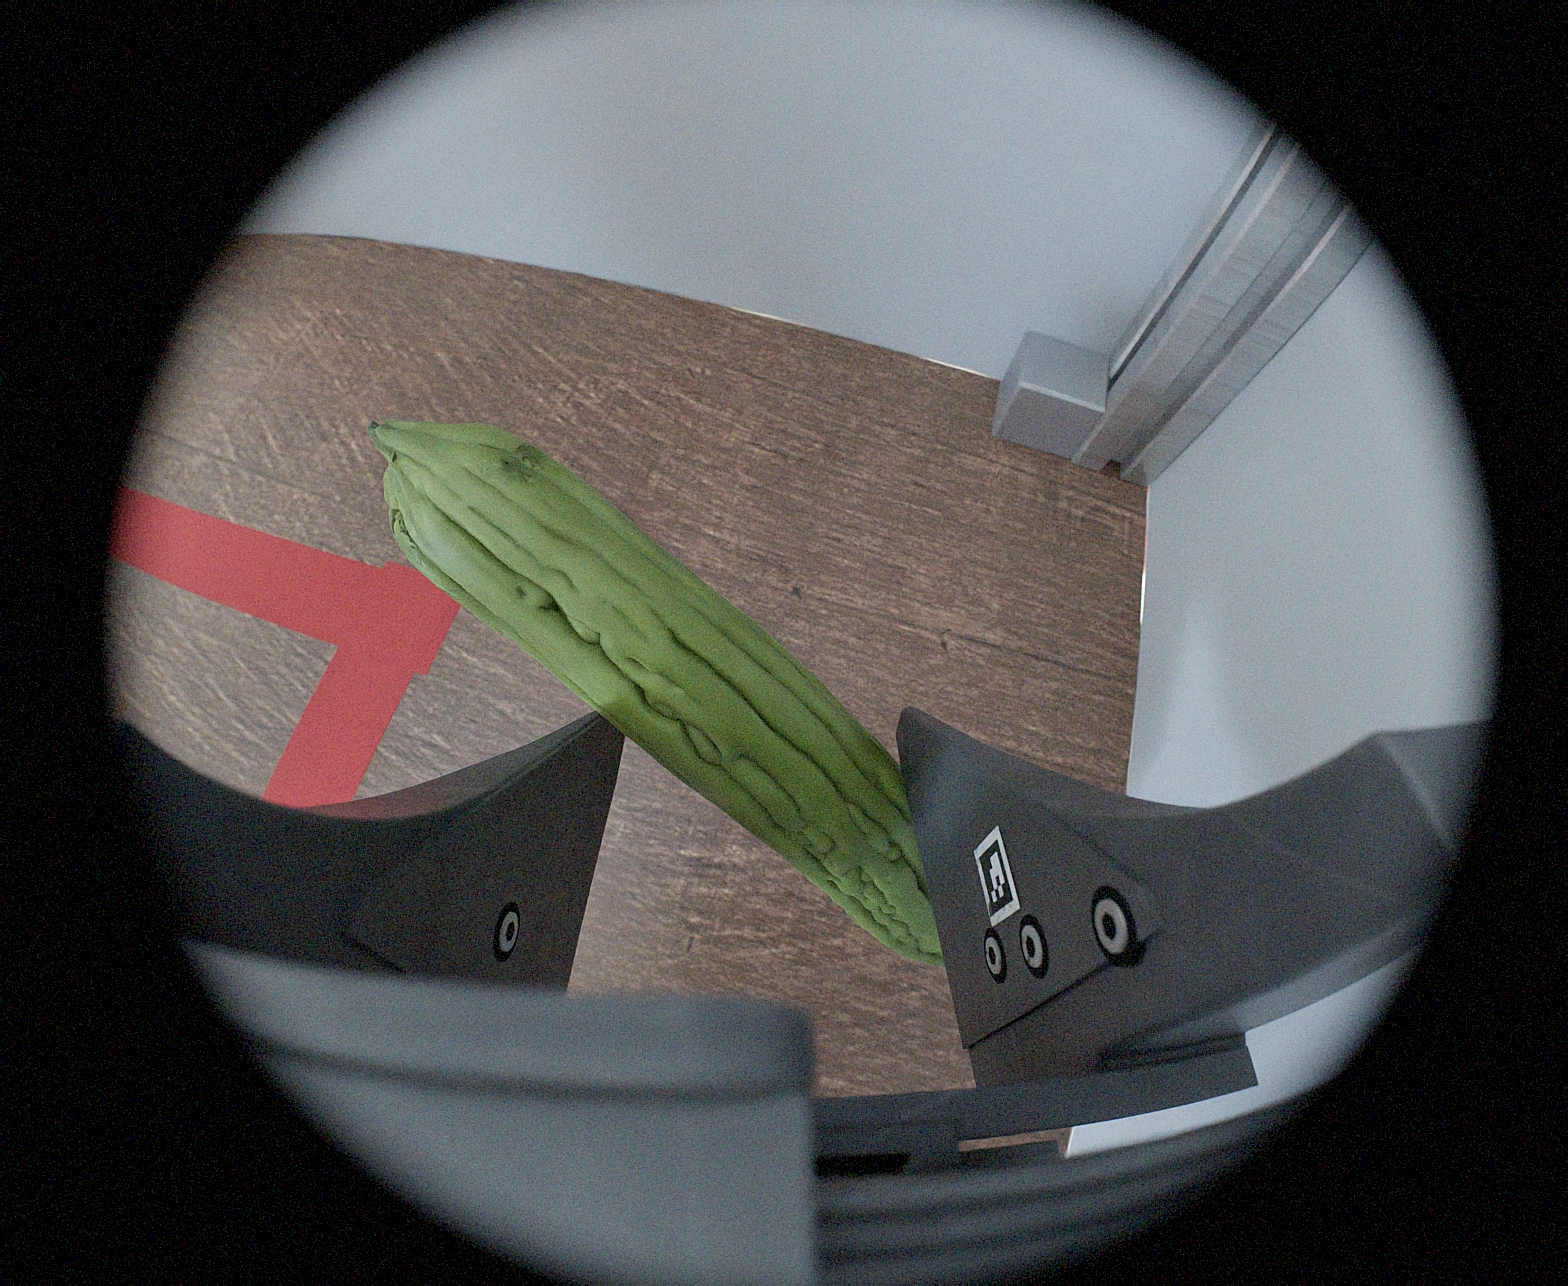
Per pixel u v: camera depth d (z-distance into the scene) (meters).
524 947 0.087
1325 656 0.146
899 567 0.254
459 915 0.068
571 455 0.263
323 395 0.267
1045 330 0.263
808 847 0.129
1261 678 0.170
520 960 0.086
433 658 0.225
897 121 0.200
